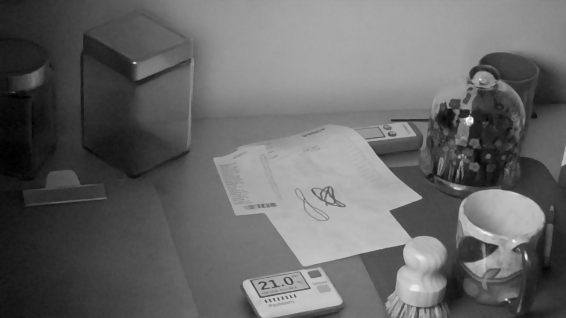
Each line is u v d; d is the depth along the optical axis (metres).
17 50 1.866
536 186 1.958
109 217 1.836
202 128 2.027
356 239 1.832
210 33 2.004
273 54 2.040
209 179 1.925
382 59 2.078
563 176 1.952
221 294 1.728
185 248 1.798
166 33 1.884
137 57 1.828
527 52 2.117
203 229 1.833
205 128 2.028
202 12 1.985
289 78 2.066
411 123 2.032
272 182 1.925
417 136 2.004
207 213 1.861
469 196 1.743
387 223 1.865
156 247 1.791
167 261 1.769
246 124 2.043
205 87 2.048
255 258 1.790
